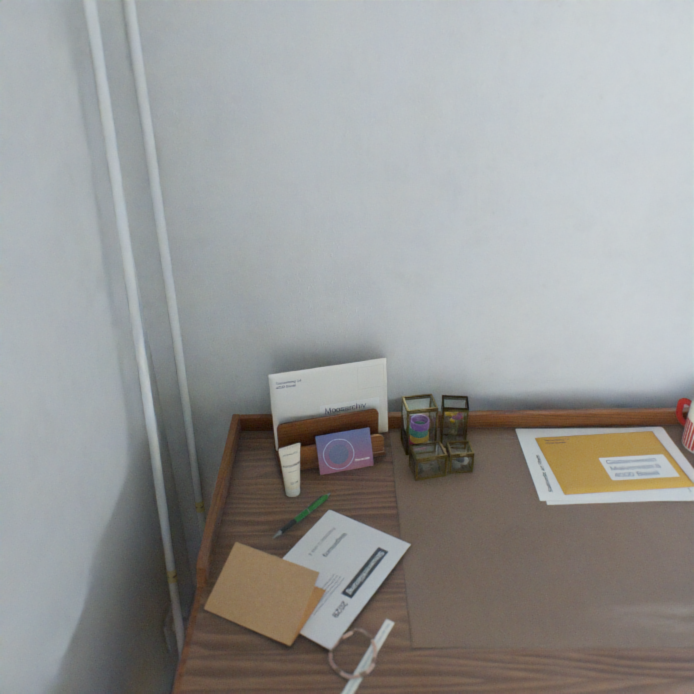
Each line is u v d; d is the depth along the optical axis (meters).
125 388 1.233
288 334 1.377
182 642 1.415
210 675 0.907
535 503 1.181
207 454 1.529
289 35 1.103
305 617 0.978
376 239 1.277
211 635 0.961
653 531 1.120
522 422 1.372
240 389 1.443
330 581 1.034
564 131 1.182
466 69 1.131
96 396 1.091
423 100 1.154
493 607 0.992
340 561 1.069
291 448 1.171
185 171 1.212
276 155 1.198
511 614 0.981
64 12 0.997
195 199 1.237
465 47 1.114
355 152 1.197
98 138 1.122
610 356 1.408
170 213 1.250
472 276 1.316
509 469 1.261
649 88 1.148
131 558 1.253
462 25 1.098
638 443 1.310
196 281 1.318
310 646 0.943
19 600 0.832
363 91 1.146
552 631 0.956
